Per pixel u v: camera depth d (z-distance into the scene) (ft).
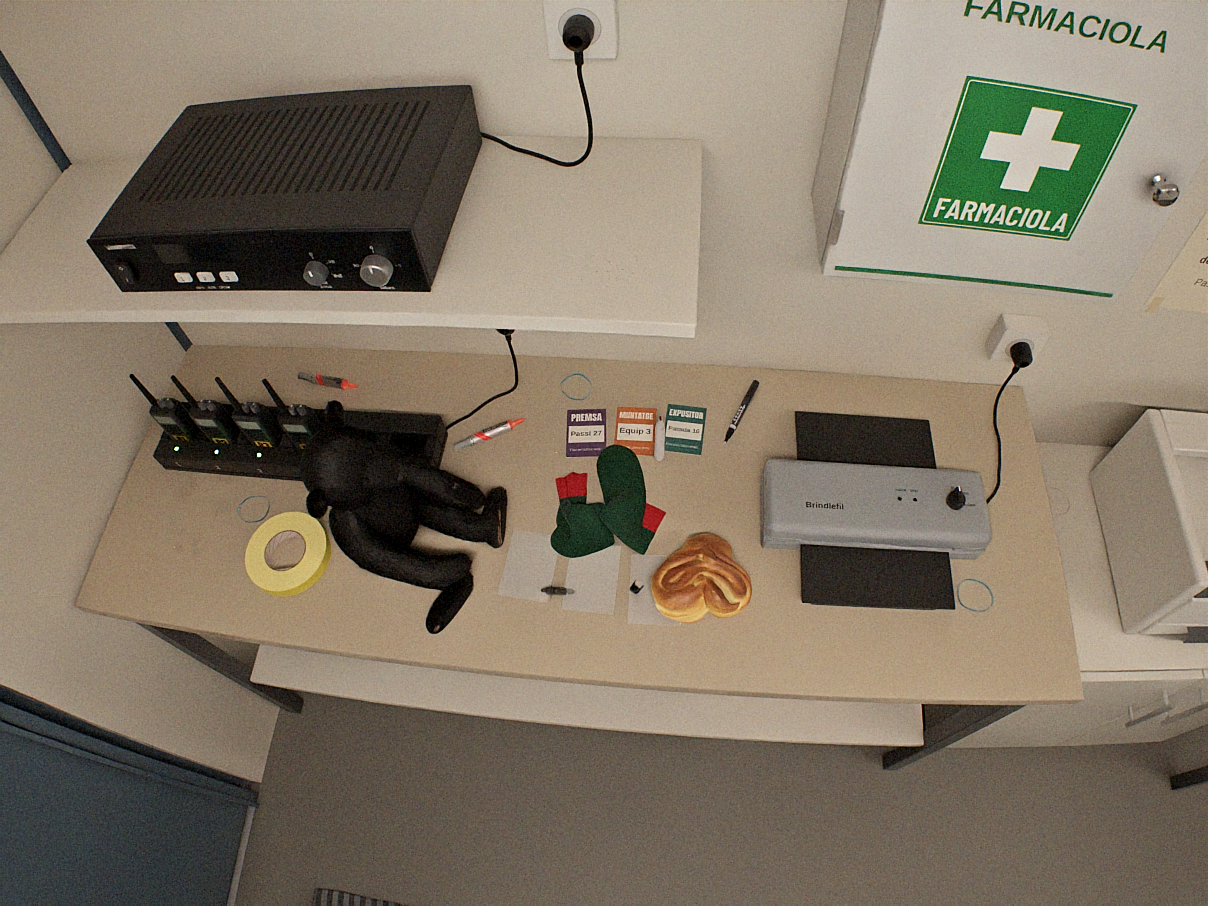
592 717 5.153
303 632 3.603
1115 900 4.956
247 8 2.664
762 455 4.064
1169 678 3.778
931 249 2.780
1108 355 3.910
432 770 5.942
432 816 5.732
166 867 4.538
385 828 5.679
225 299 2.701
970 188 2.501
